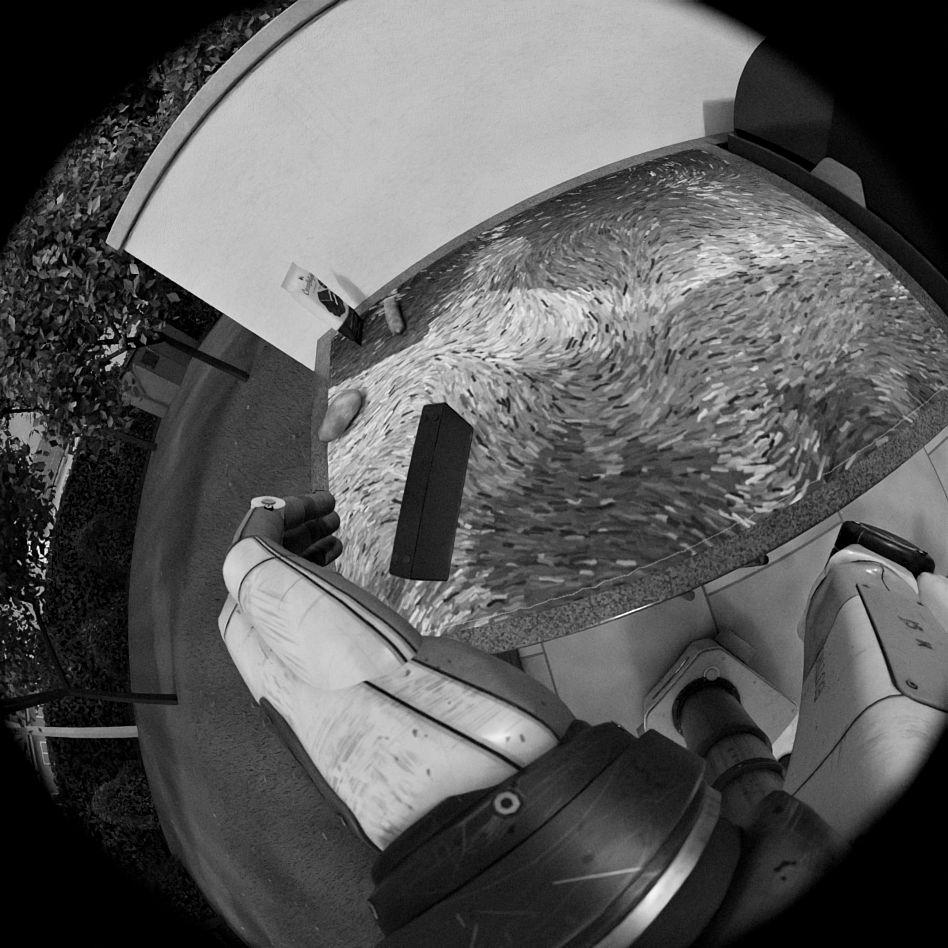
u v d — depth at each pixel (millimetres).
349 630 52
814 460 182
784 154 242
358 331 516
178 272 362
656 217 318
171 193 242
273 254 425
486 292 411
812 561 704
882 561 93
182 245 326
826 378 186
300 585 60
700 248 277
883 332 150
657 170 341
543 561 275
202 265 377
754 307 234
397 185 391
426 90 254
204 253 361
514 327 367
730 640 700
